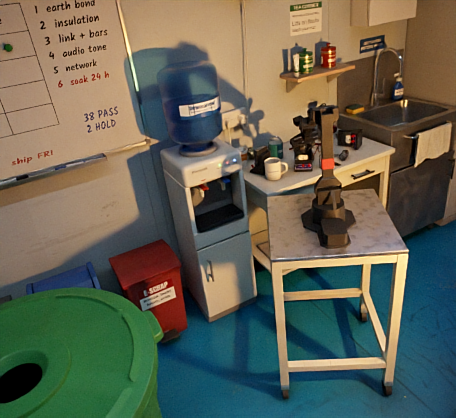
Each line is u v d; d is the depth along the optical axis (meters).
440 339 2.050
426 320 2.165
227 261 2.180
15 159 1.828
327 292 2.129
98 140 1.967
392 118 2.716
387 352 1.692
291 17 2.207
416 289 2.371
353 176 2.182
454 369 1.896
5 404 0.957
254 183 2.063
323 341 2.118
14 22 1.634
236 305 2.360
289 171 2.140
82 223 2.104
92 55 1.813
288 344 2.126
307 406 1.816
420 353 1.992
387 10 2.303
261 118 2.368
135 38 1.882
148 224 2.287
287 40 2.253
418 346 2.028
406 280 2.445
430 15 2.448
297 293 2.147
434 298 2.295
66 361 1.049
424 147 2.327
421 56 2.588
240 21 2.085
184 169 1.855
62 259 2.129
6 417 0.927
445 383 1.840
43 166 1.895
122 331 1.139
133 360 1.036
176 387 1.974
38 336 1.138
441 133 2.357
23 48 1.682
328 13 2.310
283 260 1.482
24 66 1.708
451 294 2.307
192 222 1.987
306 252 1.495
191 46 2.017
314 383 1.912
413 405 1.767
